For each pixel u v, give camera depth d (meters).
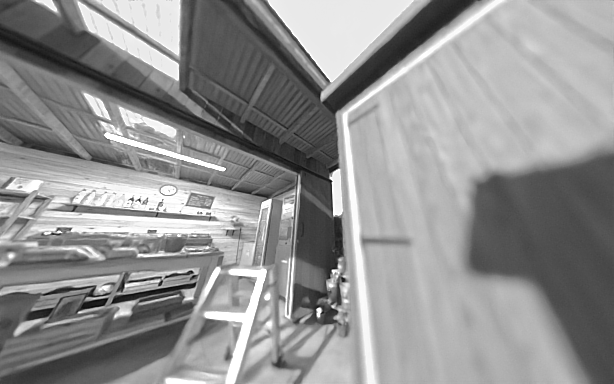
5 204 1.785
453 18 0.683
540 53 0.445
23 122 1.854
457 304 0.426
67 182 2.303
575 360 0.292
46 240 1.897
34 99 1.526
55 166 2.264
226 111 1.747
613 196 0.310
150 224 2.828
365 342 0.571
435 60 0.685
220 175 3.423
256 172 3.422
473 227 0.446
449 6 0.699
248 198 4.419
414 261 0.529
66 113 1.792
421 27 0.770
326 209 2.560
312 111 1.732
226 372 0.713
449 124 0.570
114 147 2.352
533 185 0.387
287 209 2.712
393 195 0.652
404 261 0.552
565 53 0.410
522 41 0.482
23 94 1.432
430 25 0.761
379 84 0.915
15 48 0.857
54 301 1.717
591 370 0.280
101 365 1.054
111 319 1.224
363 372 0.551
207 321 1.602
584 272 0.310
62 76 0.956
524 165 0.408
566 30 0.420
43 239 1.892
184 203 3.285
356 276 0.676
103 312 1.234
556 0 0.451
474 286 0.412
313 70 1.339
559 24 0.433
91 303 2.022
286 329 1.468
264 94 1.665
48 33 0.958
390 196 0.661
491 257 0.405
